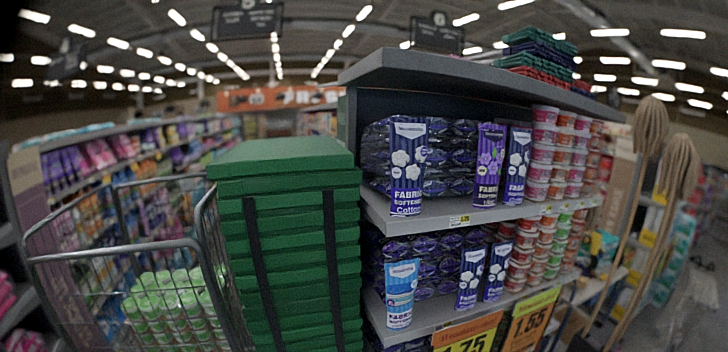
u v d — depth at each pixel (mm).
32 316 482
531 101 889
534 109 834
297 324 829
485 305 983
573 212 1034
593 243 1808
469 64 566
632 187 2135
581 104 763
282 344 820
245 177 624
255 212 648
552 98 701
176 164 2784
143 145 1959
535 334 1149
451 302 998
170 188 2576
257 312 752
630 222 1037
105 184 760
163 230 2428
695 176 781
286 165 644
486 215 791
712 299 1331
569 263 1165
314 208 727
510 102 1090
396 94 998
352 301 881
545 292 1029
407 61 513
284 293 764
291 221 698
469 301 937
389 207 772
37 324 506
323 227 753
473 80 594
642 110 859
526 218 945
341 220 759
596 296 1724
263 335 790
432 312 942
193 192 3521
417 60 519
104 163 1284
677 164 743
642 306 2494
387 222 673
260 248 685
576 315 2371
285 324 807
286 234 715
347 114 928
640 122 866
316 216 722
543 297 1038
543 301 1052
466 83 664
